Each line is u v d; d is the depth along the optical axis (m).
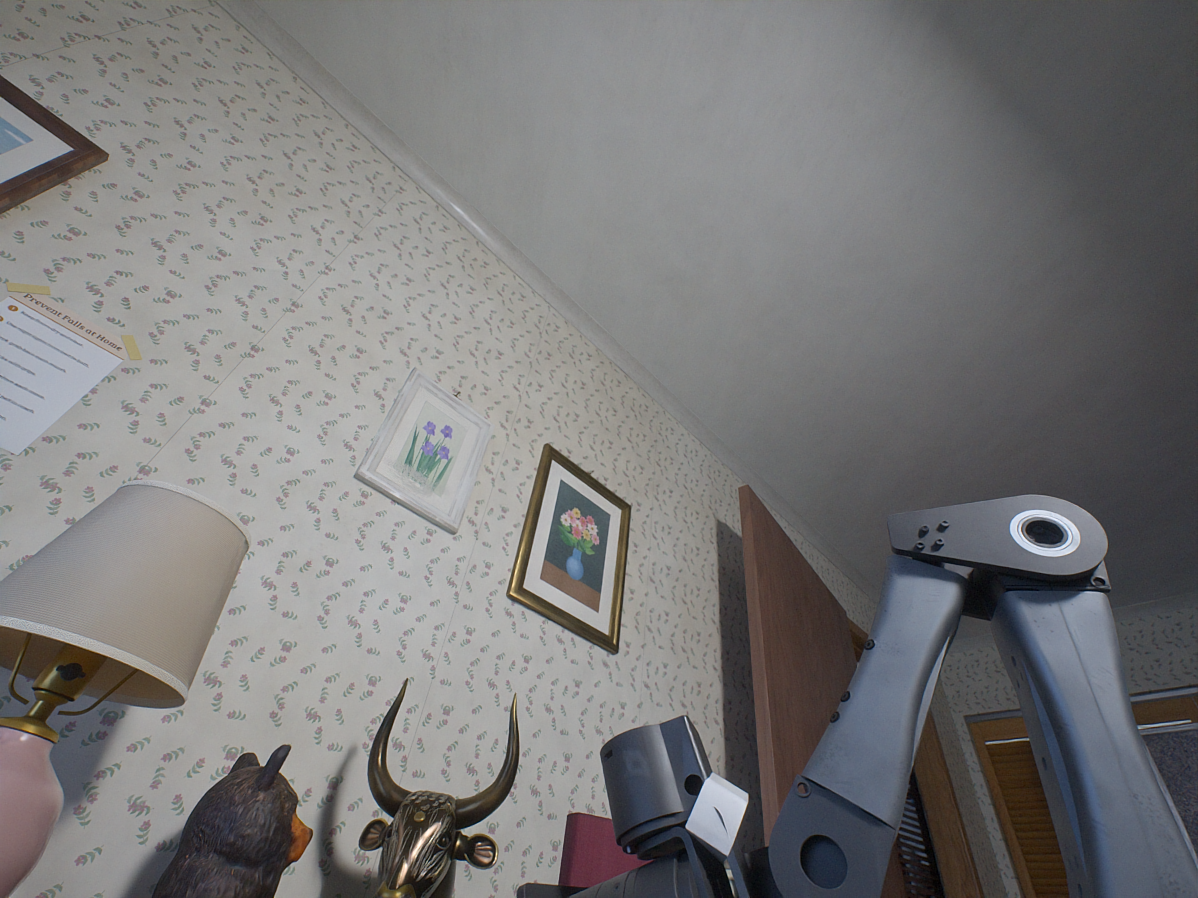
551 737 1.024
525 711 1.008
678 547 1.627
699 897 0.301
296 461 0.898
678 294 1.661
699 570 1.656
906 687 0.332
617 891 0.321
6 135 0.779
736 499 2.061
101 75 0.936
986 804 2.558
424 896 0.572
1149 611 2.526
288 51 1.289
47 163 0.802
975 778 2.640
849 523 2.361
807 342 1.729
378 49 1.281
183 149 0.992
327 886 0.686
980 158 1.297
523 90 1.309
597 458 1.523
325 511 0.897
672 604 1.482
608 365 1.794
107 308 0.789
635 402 1.818
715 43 1.198
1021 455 1.963
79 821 0.560
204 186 0.991
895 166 1.333
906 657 0.344
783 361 1.793
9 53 0.835
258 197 1.069
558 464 1.377
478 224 1.556
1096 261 1.438
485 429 1.234
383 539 0.951
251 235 1.020
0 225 0.735
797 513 2.344
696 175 1.405
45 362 0.707
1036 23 1.107
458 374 1.266
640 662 1.291
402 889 0.550
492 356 1.383
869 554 2.508
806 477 2.182
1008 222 1.394
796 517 2.354
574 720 1.079
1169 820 0.257
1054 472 2.004
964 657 2.963
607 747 0.373
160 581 0.504
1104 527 2.189
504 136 1.391
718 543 1.814
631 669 1.259
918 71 1.190
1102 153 1.258
